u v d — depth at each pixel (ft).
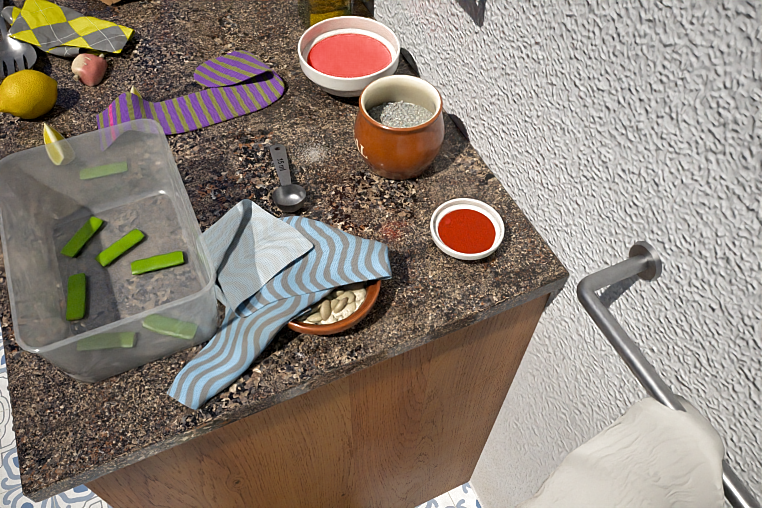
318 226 2.289
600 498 2.134
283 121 2.838
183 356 2.157
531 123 2.277
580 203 2.164
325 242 2.258
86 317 2.243
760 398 1.698
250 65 2.977
